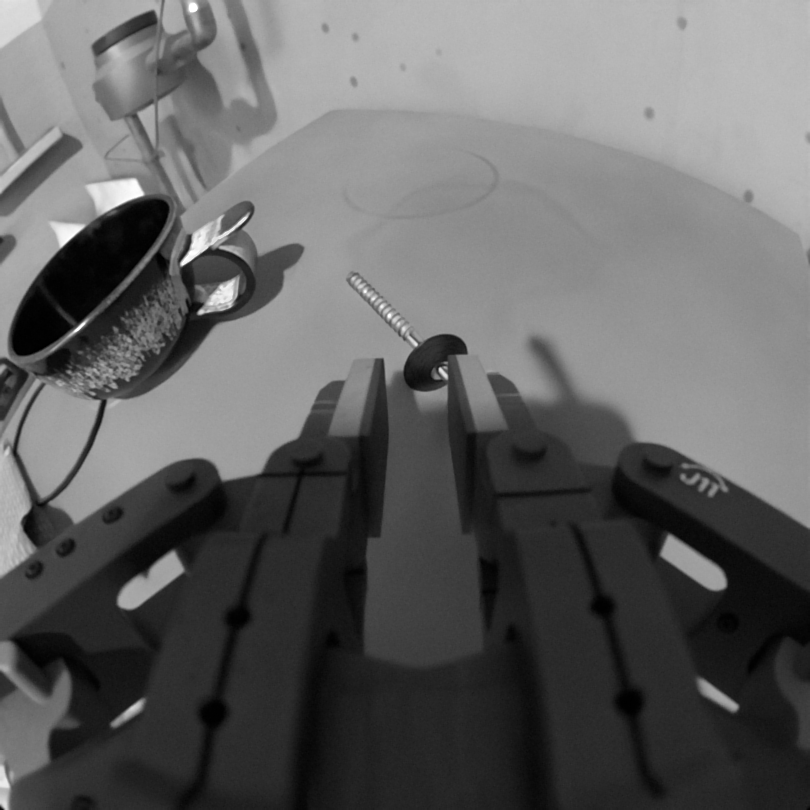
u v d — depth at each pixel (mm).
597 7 153
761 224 181
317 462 55
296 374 160
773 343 135
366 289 149
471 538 119
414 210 208
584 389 139
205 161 531
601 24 165
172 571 123
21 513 135
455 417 81
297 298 183
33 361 104
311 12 249
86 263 165
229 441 148
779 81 104
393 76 293
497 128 261
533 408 138
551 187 208
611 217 189
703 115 178
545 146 239
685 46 140
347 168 248
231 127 440
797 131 125
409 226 200
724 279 158
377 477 73
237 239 151
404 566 117
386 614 110
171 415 159
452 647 102
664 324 149
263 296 188
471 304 166
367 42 267
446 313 165
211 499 50
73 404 175
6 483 149
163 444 152
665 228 181
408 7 220
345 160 256
